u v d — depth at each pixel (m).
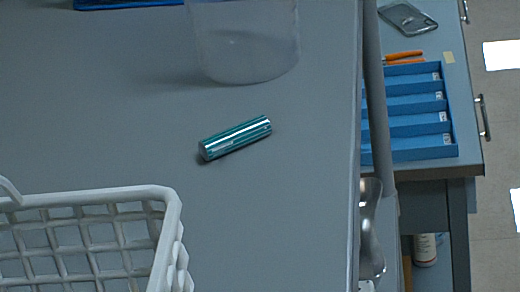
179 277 0.442
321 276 0.554
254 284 0.557
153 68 0.787
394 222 1.318
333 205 0.606
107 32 0.853
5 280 0.485
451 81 2.030
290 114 0.700
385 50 2.177
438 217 1.891
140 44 0.825
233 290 0.556
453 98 1.976
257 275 0.563
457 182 1.837
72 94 0.771
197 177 0.652
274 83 0.739
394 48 2.178
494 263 2.764
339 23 0.803
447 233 2.600
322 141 0.665
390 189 1.361
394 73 2.071
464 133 1.870
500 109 3.393
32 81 0.799
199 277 0.569
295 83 0.734
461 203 1.862
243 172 0.649
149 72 0.782
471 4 4.059
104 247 0.469
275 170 0.646
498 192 3.021
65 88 0.781
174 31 0.835
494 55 3.696
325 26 0.802
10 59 0.838
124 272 0.477
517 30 3.825
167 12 0.868
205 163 0.665
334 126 0.678
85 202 0.454
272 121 0.695
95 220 0.461
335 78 0.731
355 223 0.603
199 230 0.605
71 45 0.843
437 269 2.492
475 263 2.776
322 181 0.628
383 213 1.336
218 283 0.562
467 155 1.811
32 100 0.773
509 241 2.830
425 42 2.180
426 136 1.873
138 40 0.832
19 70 0.819
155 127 0.712
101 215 0.462
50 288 0.581
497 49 3.729
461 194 1.851
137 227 0.617
